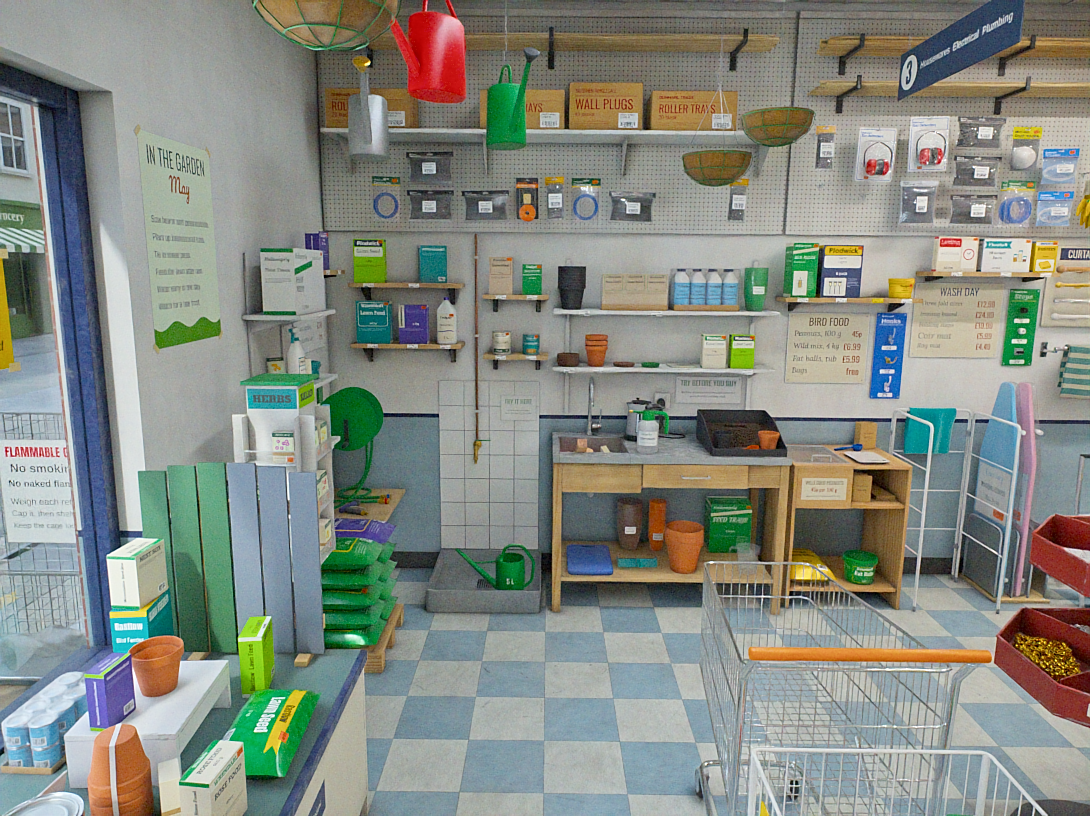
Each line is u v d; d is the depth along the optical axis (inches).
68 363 89.79
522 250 168.52
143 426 93.97
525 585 163.91
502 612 158.52
